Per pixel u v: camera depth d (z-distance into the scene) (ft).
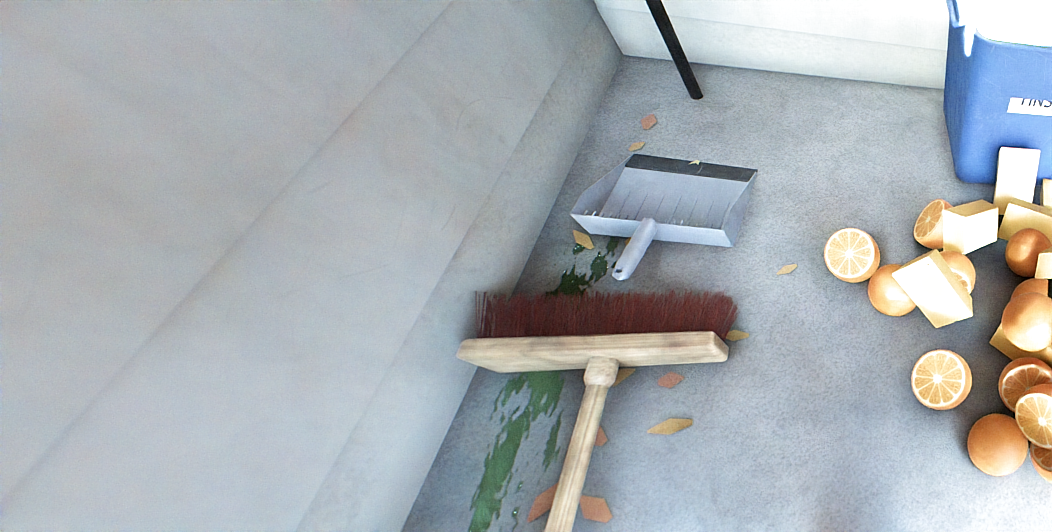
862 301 2.328
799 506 1.787
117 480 0.957
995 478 1.995
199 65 1.087
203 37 1.095
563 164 2.346
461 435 1.688
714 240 2.282
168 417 1.027
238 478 1.131
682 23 2.794
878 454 1.949
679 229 2.194
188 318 1.063
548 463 1.695
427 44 1.648
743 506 1.749
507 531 1.569
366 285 1.424
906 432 2.023
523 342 1.683
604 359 1.763
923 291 2.143
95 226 0.935
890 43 3.058
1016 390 2.032
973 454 1.929
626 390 1.883
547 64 2.230
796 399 2.002
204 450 1.078
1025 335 1.927
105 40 0.957
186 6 1.071
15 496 0.846
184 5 1.068
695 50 2.956
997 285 2.557
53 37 0.897
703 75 2.981
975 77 2.214
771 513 1.755
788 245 2.417
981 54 2.089
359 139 1.423
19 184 0.856
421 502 1.564
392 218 1.507
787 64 3.115
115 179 0.962
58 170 0.896
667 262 2.224
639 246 2.044
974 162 2.755
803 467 1.863
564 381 1.853
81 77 0.927
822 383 2.063
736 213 2.359
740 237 2.384
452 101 1.733
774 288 2.267
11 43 0.854
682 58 2.611
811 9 2.790
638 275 2.159
